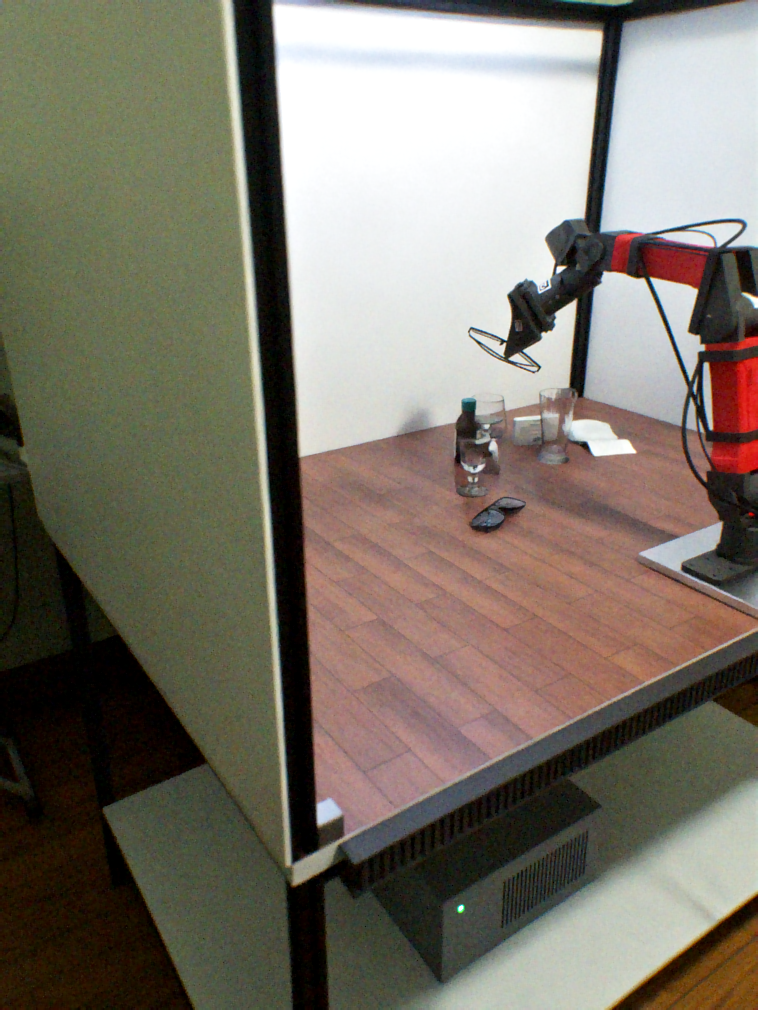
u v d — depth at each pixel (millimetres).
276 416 625
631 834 1688
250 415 615
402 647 1117
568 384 2219
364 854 799
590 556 1362
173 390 747
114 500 1025
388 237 1757
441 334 1920
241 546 694
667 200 1886
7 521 2218
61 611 2384
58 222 936
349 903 1540
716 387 1243
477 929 1408
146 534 937
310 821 780
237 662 770
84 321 945
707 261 1177
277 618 681
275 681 701
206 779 1839
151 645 1034
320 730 961
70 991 1647
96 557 1190
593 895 1555
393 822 835
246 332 587
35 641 2371
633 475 1694
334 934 1482
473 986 1394
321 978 879
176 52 576
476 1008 1361
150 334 764
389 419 1915
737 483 1240
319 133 1598
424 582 1284
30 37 851
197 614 843
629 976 1412
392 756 919
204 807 1762
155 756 2245
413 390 1927
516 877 1427
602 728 966
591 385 2193
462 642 1127
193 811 1753
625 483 1655
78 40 735
